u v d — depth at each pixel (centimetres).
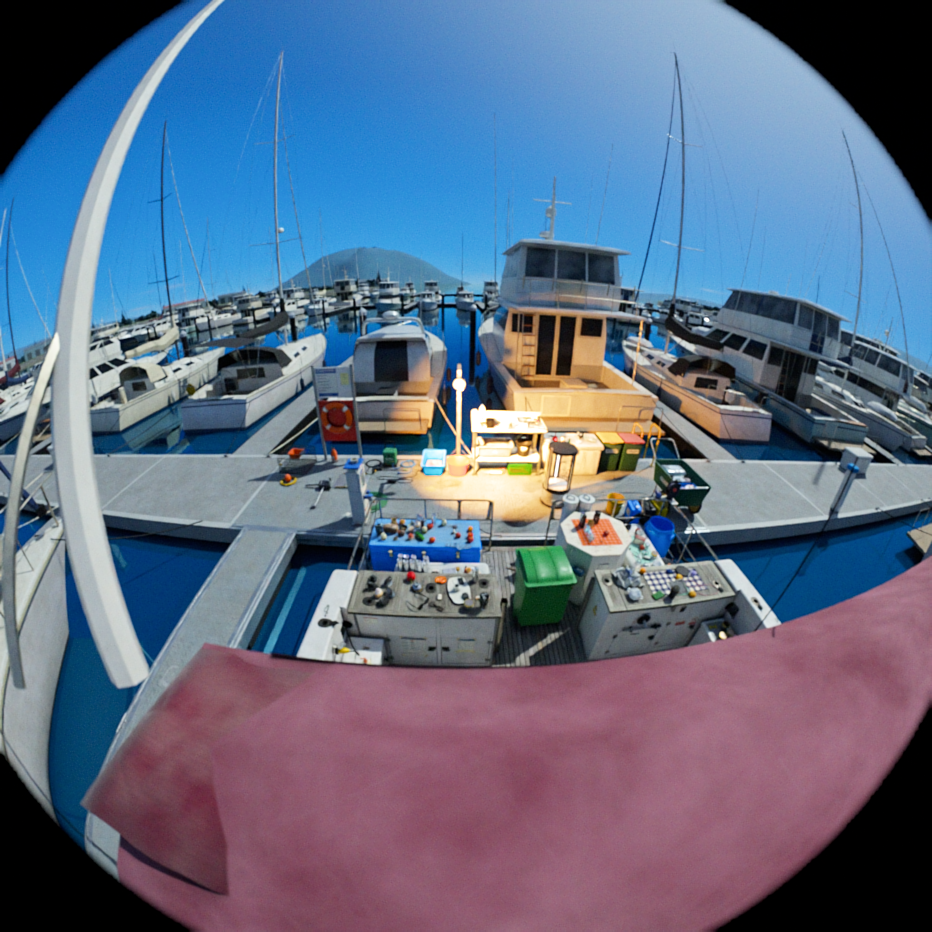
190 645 302.0
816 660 31.7
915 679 14.4
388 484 604.9
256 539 466.9
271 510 530.3
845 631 36.1
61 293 30.3
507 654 323.8
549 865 18.6
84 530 33.4
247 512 522.7
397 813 25.0
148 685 247.4
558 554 335.6
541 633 344.7
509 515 529.2
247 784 27.3
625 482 610.9
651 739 28.3
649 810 21.2
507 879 18.0
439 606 279.9
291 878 17.2
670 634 296.6
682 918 8.2
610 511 524.5
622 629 287.6
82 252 31.4
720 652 46.2
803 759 18.1
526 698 43.9
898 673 18.6
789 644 40.9
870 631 30.9
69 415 32.6
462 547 381.9
